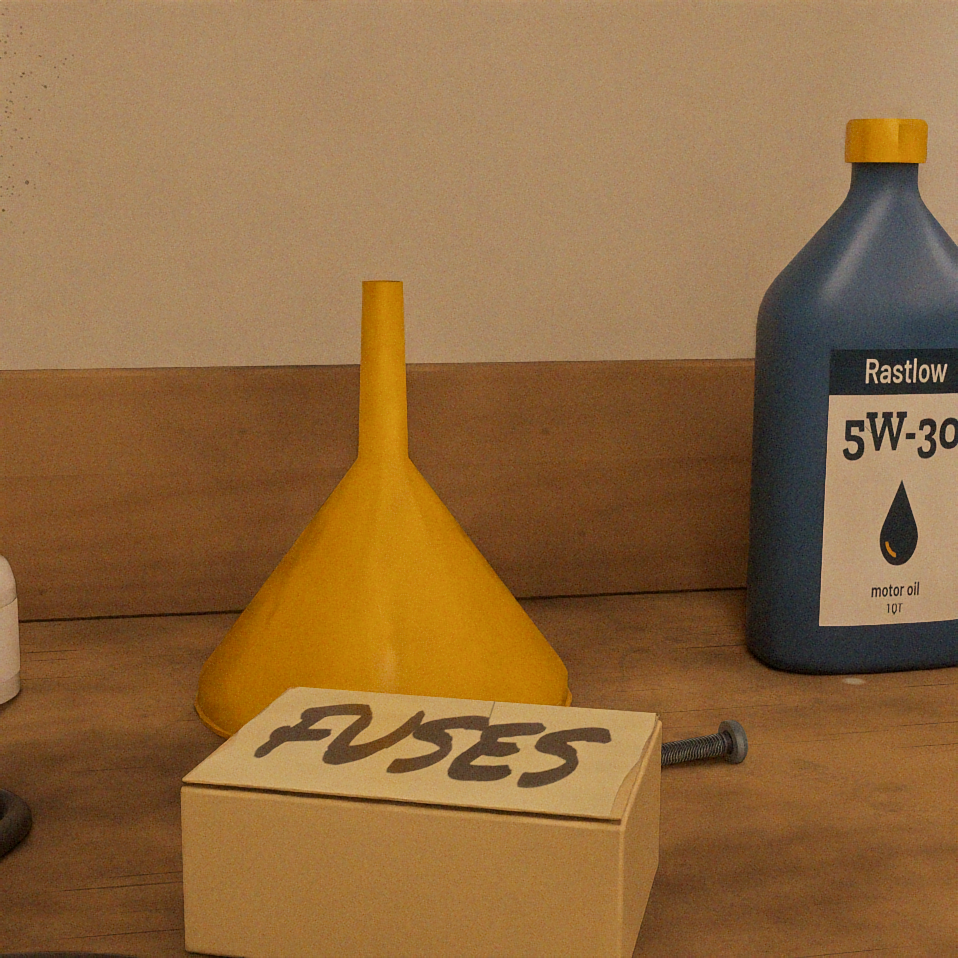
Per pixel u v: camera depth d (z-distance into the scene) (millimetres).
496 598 644
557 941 419
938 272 684
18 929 458
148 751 603
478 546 819
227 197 792
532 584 829
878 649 702
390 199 809
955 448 694
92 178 777
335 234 806
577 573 833
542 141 820
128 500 778
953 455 694
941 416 689
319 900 431
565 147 823
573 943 418
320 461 795
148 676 696
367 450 643
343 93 795
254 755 453
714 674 705
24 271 778
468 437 808
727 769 589
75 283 784
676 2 822
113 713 647
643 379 822
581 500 826
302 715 489
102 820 537
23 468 765
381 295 632
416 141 807
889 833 531
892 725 639
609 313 843
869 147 682
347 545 628
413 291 819
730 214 847
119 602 786
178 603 792
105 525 778
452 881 422
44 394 761
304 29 786
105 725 632
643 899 467
